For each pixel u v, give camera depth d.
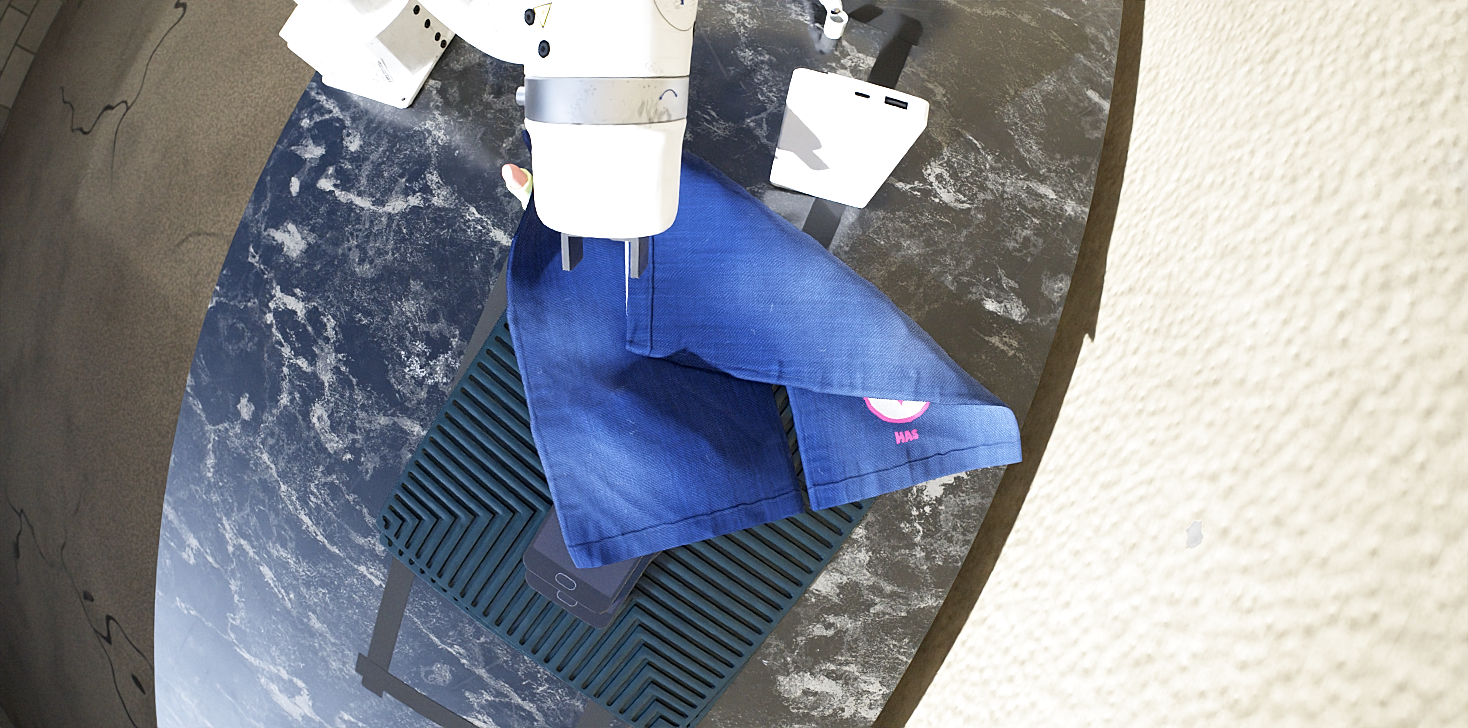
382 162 0.401
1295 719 0.120
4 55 1.033
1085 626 0.299
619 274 0.384
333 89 0.406
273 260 0.397
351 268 0.396
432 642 0.379
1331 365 0.178
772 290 0.378
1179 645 0.214
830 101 0.259
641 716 0.369
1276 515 0.188
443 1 0.188
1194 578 0.228
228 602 0.378
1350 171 0.178
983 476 0.386
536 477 0.380
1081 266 0.512
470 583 0.377
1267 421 0.217
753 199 0.378
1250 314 0.254
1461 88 0.085
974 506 0.385
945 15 0.408
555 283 0.381
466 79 0.405
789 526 0.378
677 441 0.350
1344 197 0.183
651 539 0.349
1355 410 0.155
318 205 0.399
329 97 0.406
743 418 0.371
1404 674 0.078
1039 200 0.398
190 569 0.380
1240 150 0.292
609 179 0.234
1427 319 0.117
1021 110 0.402
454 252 0.396
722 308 0.380
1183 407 0.296
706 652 0.373
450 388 0.390
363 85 0.385
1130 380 0.368
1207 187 0.328
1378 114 0.152
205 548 0.381
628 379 0.364
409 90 0.399
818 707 0.376
